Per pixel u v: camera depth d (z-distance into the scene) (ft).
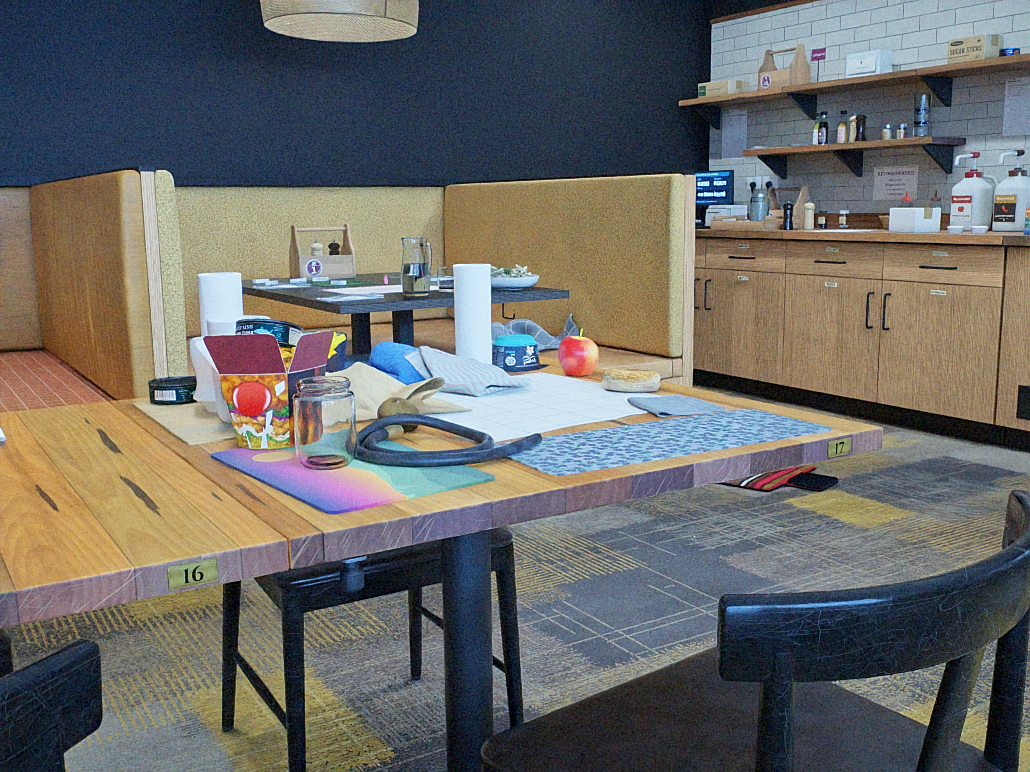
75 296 11.966
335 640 8.282
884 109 17.516
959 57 15.582
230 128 16.293
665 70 20.717
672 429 4.622
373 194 17.362
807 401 17.510
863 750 3.629
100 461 4.194
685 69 20.985
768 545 10.439
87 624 8.666
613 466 4.001
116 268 9.834
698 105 20.456
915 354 15.289
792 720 2.675
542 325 15.769
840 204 18.503
